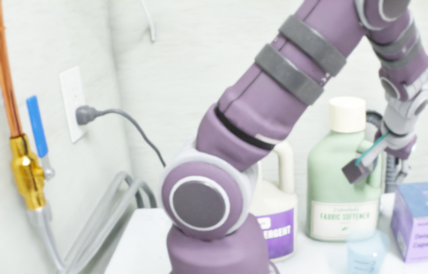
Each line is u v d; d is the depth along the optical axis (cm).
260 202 53.2
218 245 28.1
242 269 28.0
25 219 42.9
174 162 26.7
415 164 84.4
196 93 82.1
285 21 24.3
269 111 24.4
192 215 26.6
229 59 79.2
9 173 40.5
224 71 80.1
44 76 50.2
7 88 35.7
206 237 27.9
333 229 59.4
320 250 59.2
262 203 53.3
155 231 69.4
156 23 77.4
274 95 24.0
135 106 84.0
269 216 54.1
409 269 50.8
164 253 62.6
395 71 31.1
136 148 87.4
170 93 82.5
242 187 26.2
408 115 37.4
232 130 25.3
